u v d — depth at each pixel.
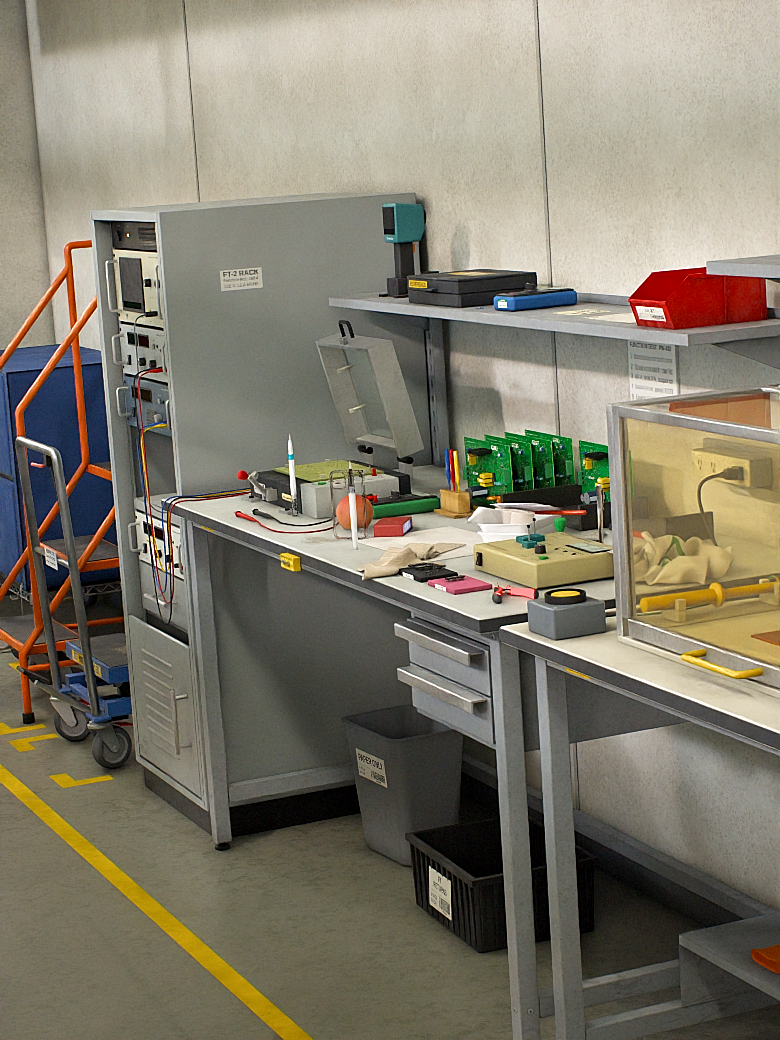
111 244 6.232
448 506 5.258
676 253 4.876
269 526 5.260
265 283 5.828
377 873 5.626
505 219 5.582
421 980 4.903
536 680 4.075
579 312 4.874
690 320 4.385
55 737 7.126
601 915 5.229
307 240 5.858
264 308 5.836
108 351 6.267
